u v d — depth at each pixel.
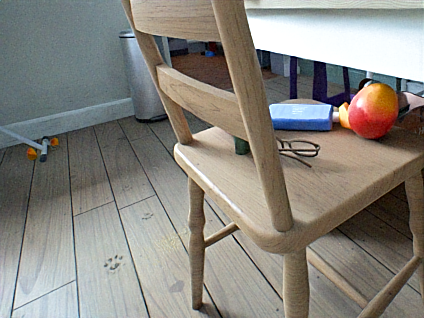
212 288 0.796
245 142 0.567
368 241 0.918
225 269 0.850
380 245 0.901
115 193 1.220
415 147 0.561
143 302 0.769
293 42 0.688
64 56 1.798
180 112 0.610
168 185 1.253
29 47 1.696
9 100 1.680
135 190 1.232
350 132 0.635
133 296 0.786
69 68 1.822
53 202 1.185
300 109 0.696
